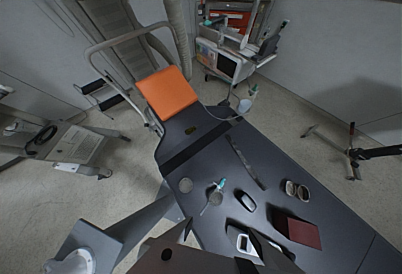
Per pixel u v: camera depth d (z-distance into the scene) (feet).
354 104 3.586
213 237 0.843
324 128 4.194
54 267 0.783
